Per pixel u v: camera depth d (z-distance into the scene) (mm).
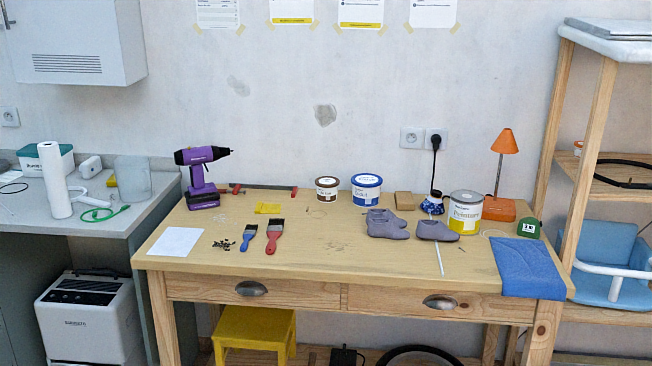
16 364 1966
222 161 2039
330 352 2245
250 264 1521
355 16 1769
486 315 1535
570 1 1681
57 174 1635
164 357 1723
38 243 2057
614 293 1695
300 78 1875
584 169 1487
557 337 2197
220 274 1530
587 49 1733
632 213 1944
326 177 1941
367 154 1963
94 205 1780
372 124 1914
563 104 1812
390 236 1653
